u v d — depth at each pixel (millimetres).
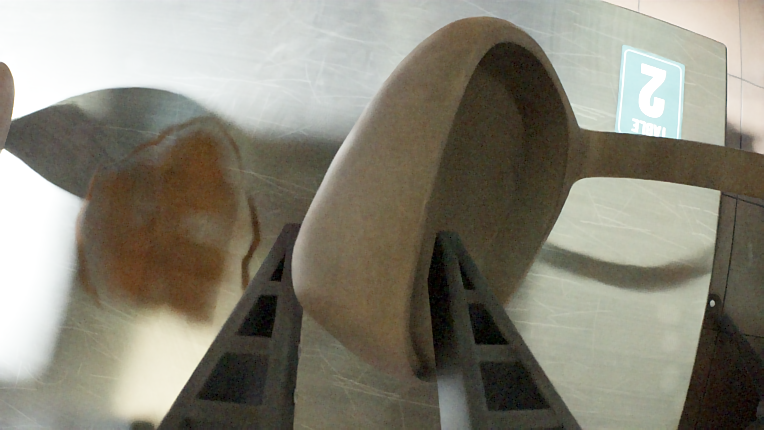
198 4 300
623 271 278
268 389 68
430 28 295
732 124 1052
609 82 291
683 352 272
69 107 294
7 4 305
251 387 79
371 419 271
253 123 290
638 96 289
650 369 271
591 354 273
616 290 277
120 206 285
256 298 82
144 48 297
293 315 80
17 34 302
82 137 291
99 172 288
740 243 1020
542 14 296
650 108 288
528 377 75
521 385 77
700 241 279
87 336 277
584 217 282
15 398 272
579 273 278
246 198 285
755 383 915
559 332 275
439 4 297
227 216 284
